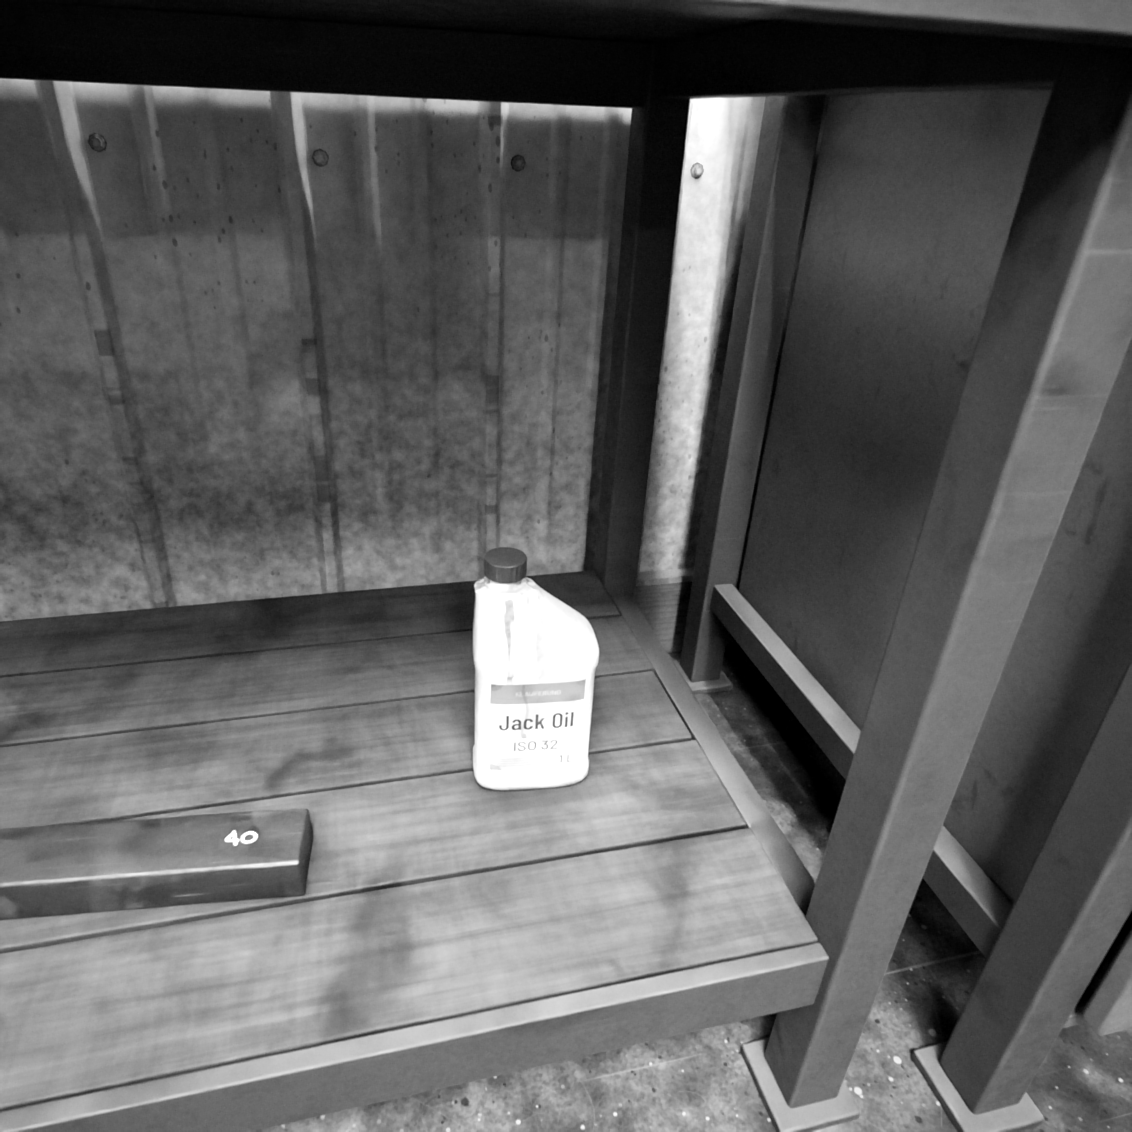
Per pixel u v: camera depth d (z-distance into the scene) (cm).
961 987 83.5
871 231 83.1
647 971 61.0
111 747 80.0
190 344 96.1
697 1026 62.8
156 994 58.0
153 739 81.3
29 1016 56.3
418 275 98.4
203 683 89.4
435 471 111.0
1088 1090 74.9
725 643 123.0
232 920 63.5
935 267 74.7
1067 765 64.9
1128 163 35.3
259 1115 55.1
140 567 108.1
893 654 52.3
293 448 105.2
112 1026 55.9
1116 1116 73.0
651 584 126.1
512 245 99.5
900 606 51.2
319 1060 54.4
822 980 64.0
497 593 67.3
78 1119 50.9
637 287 93.5
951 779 53.6
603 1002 58.7
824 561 96.2
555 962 61.4
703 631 120.8
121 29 72.3
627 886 67.7
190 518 106.5
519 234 99.1
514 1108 71.7
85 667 91.4
